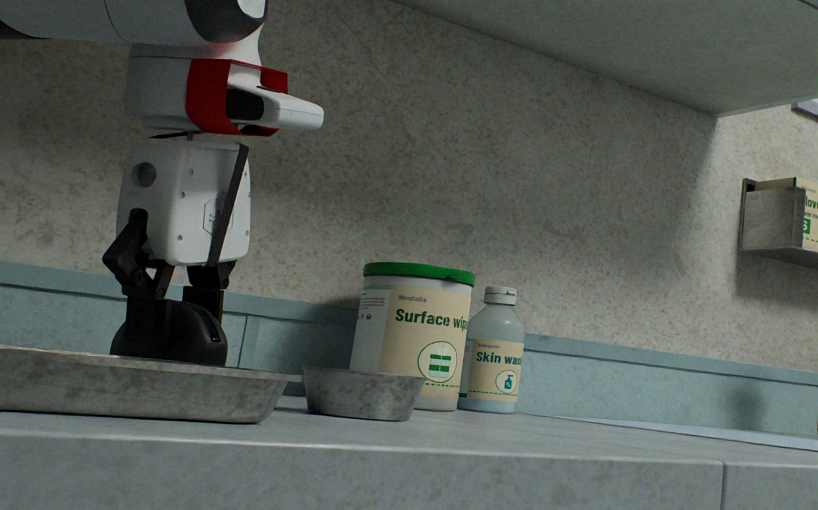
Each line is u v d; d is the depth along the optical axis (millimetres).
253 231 903
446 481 391
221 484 336
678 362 1224
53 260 796
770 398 1334
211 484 334
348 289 957
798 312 1388
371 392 570
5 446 297
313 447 358
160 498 323
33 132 795
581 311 1139
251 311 890
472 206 1057
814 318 1409
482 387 948
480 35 1083
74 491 308
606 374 1155
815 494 535
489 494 404
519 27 1053
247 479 342
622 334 1176
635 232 1204
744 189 1331
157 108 613
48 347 788
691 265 1260
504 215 1082
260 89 616
